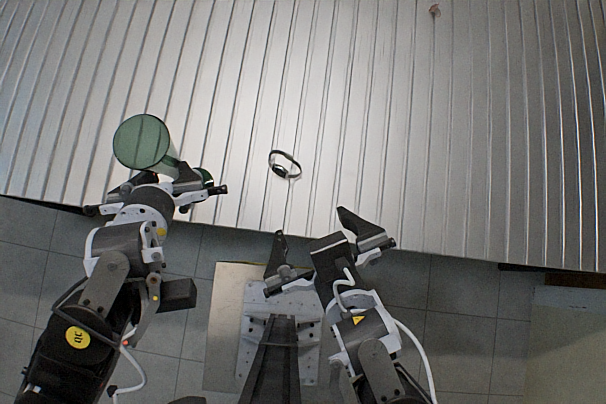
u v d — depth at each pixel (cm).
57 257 129.6
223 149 66.4
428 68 72.1
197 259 133.0
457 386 130.3
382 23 73.3
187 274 131.8
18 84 66.6
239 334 84.8
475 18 75.2
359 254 44.2
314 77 70.1
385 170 67.7
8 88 66.0
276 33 71.4
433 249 65.5
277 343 54.9
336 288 35.9
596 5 79.1
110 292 29.8
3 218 130.6
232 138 67.0
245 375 82.3
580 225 68.3
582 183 69.9
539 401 121.0
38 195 62.7
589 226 68.3
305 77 71.3
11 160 63.5
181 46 69.8
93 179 63.9
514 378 132.0
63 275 128.6
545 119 71.9
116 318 32.5
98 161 64.6
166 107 67.3
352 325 34.6
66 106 66.8
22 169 63.4
